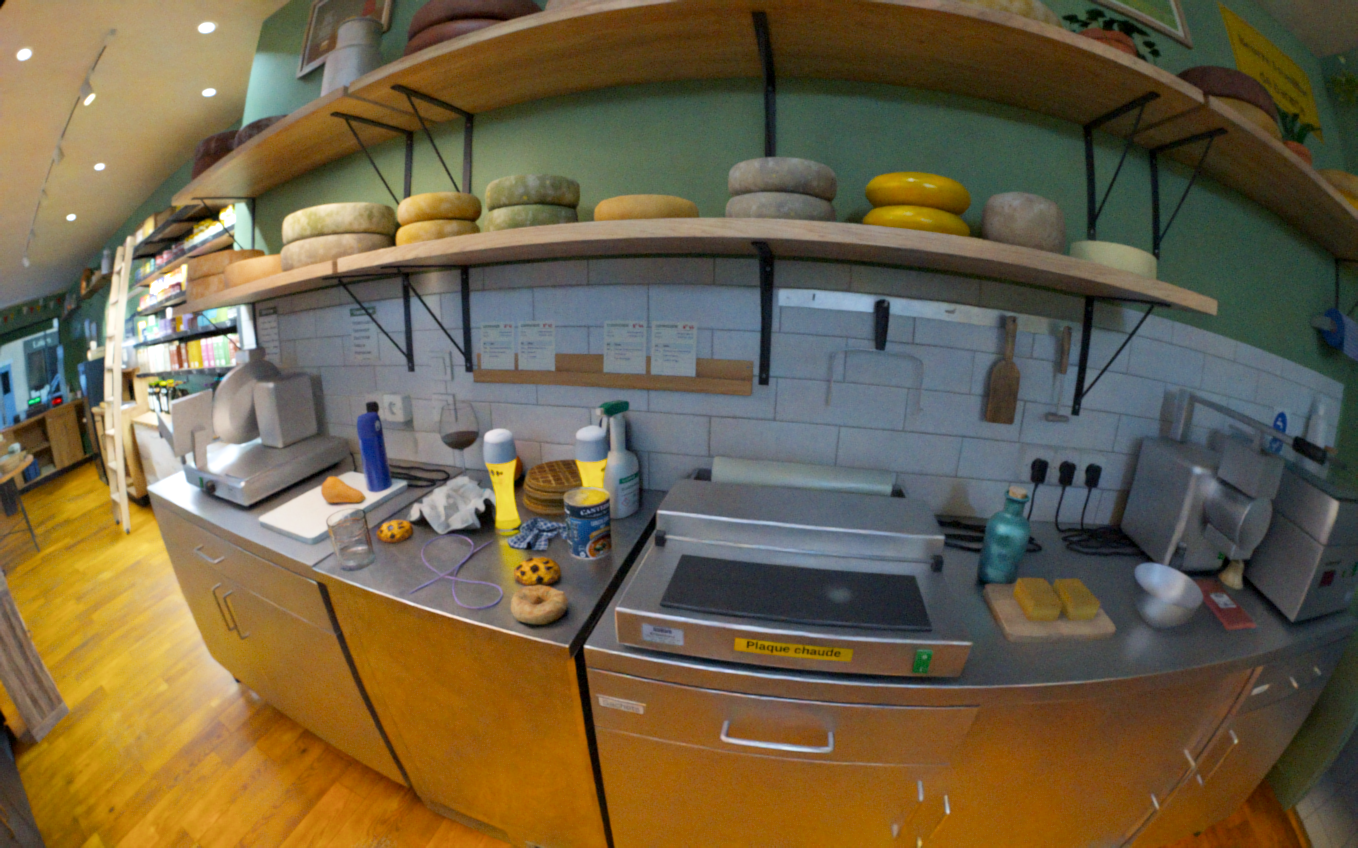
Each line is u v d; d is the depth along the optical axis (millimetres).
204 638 1248
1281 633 447
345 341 1350
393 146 1129
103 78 604
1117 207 793
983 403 1017
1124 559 846
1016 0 469
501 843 1061
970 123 837
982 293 947
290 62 1092
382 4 971
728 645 646
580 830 895
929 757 633
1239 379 784
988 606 757
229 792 896
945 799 676
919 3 517
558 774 828
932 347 1010
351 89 743
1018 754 627
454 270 1198
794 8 598
